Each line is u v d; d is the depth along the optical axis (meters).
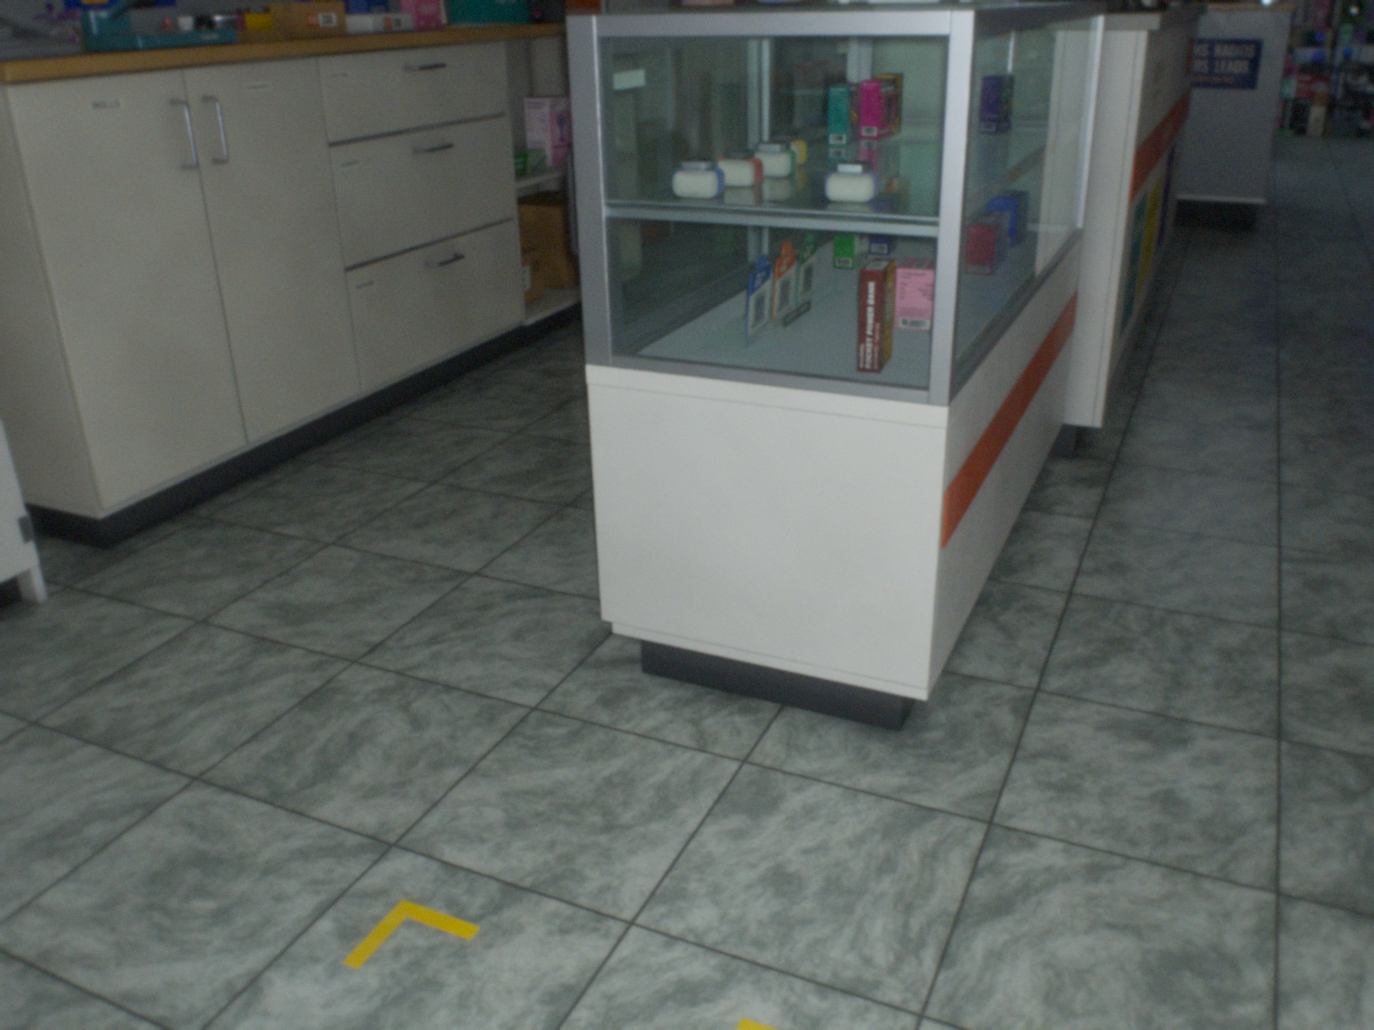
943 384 1.402
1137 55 2.236
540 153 3.493
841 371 1.542
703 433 1.569
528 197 3.876
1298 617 1.922
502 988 1.236
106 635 1.954
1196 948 1.262
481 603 2.033
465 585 2.096
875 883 1.372
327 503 2.454
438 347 3.061
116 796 1.550
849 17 1.286
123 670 1.849
